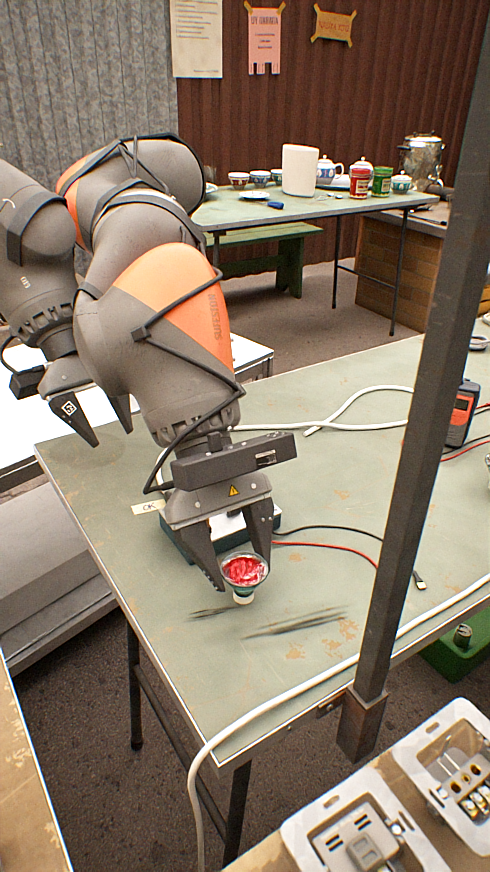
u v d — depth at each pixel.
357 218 4.075
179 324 0.547
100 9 2.664
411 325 3.249
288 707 0.517
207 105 3.123
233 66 3.118
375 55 3.550
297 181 2.603
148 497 0.764
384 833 0.327
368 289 3.458
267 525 0.608
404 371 1.102
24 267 0.701
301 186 2.606
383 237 3.242
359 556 0.679
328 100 3.507
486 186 0.279
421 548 0.693
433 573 0.658
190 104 3.072
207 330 0.560
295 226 3.534
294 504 0.758
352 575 0.653
